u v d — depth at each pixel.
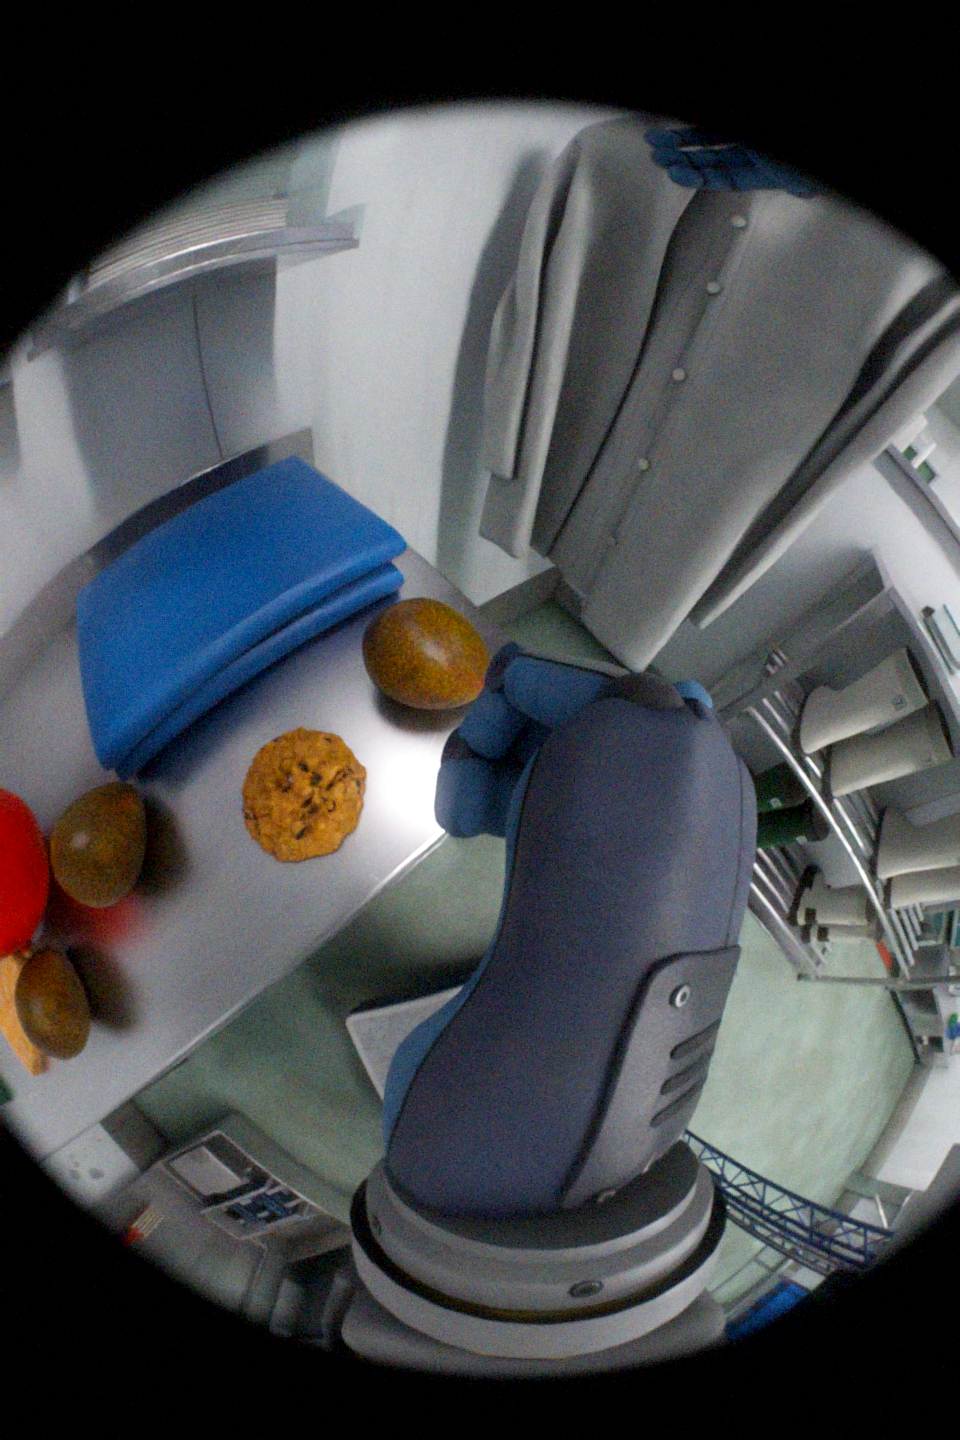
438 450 0.491
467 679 0.222
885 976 1.222
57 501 0.095
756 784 0.931
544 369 0.284
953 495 1.187
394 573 0.270
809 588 0.720
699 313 0.150
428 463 0.504
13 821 0.074
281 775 0.204
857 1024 1.056
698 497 0.295
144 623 0.167
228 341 0.127
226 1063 0.572
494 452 0.428
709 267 0.098
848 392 0.109
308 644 0.256
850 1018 1.067
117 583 0.169
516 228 0.136
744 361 0.163
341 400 0.298
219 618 0.186
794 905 1.059
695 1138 0.321
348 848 0.212
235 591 0.197
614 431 0.340
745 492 0.248
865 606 0.405
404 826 0.226
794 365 0.132
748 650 0.994
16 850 0.069
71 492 0.106
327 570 0.220
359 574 0.243
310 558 0.218
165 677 0.161
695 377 0.206
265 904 0.183
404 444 0.435
